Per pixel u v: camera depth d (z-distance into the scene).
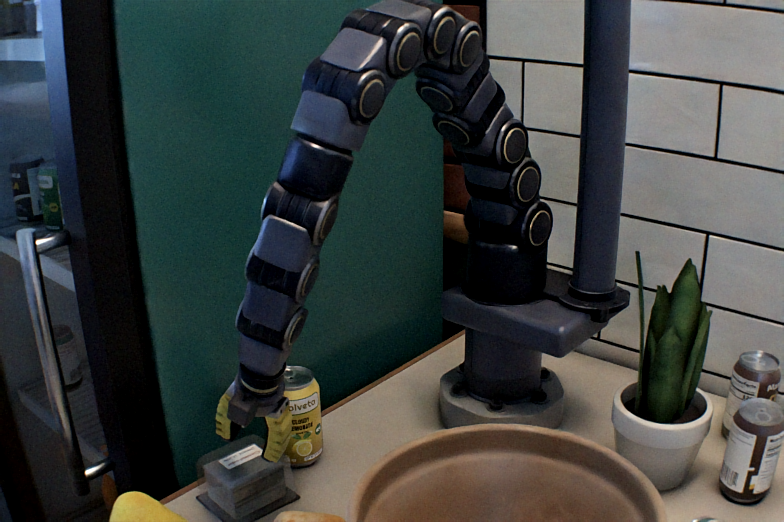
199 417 0.970
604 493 0.737
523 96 1.156
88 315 0.845
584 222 0.898
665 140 1.024
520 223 0.904
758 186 0.953
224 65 0.882
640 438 0.842
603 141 0.855
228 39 0.878
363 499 0.698
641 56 1.011
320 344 1.116
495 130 0.844
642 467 0.861
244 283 0.982
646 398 0.878
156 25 0.800
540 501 0.778
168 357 0.914
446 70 0.765
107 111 0.781
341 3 0.999
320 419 0.942
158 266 0.876
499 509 0.787
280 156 0.981
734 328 1.029
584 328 0.907
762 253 0.974
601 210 0.883
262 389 0.752
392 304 1.224
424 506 0.769
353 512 0.669
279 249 0.663
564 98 1.108
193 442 0.971
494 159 0.859
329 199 0.656
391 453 0.753
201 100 0.870
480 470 0.794
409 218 1.209
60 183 0.803
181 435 0.953
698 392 0.891
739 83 0.931
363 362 1.200
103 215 0.806
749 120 0.937
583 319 0.903
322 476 0.928
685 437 0.827
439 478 0.783
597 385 1.113
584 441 0.762
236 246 0.959
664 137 1.024
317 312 1.097
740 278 1.005
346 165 0.655
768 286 0.980
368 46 0.639
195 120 0.870
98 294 0.821
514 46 1.137
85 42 0.741
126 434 0.887
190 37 0.838
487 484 0.793
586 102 0.854
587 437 0.989
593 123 0.853
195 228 0.905
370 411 1.067
